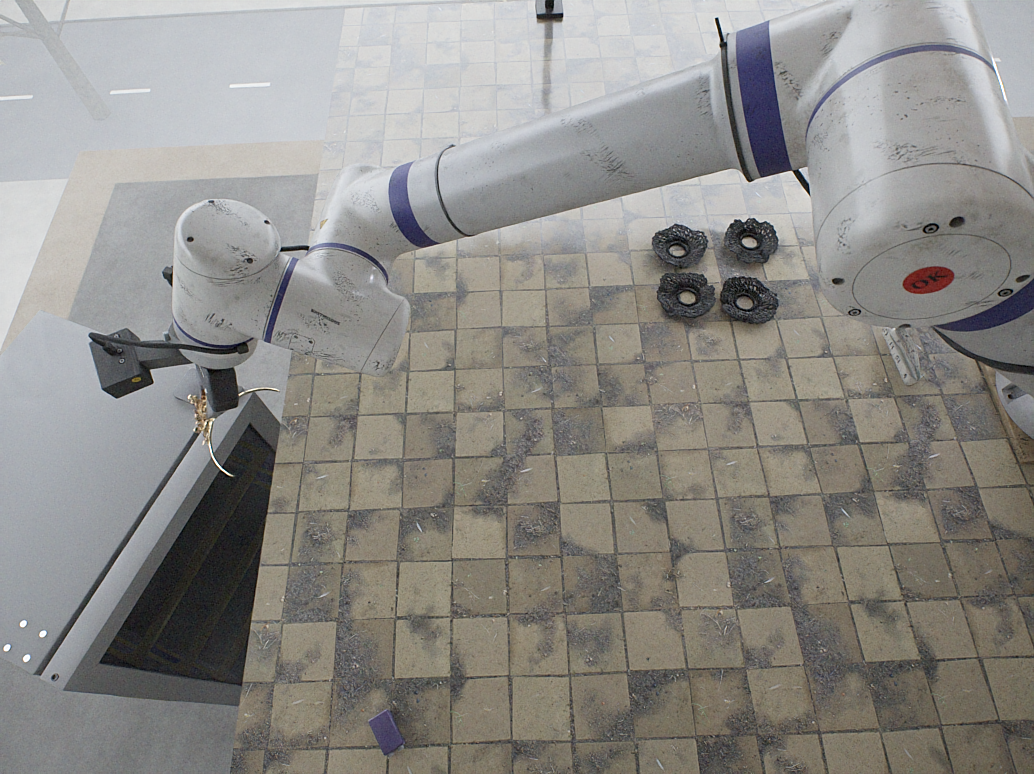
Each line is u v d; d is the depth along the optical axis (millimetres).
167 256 2287
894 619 840
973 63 436
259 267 648
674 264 1098
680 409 989
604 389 1008
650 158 597
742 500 920
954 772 758
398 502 931
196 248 623
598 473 944
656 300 1083
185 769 1546
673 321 1063
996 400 977
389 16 1464
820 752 772
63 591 908
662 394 1001
